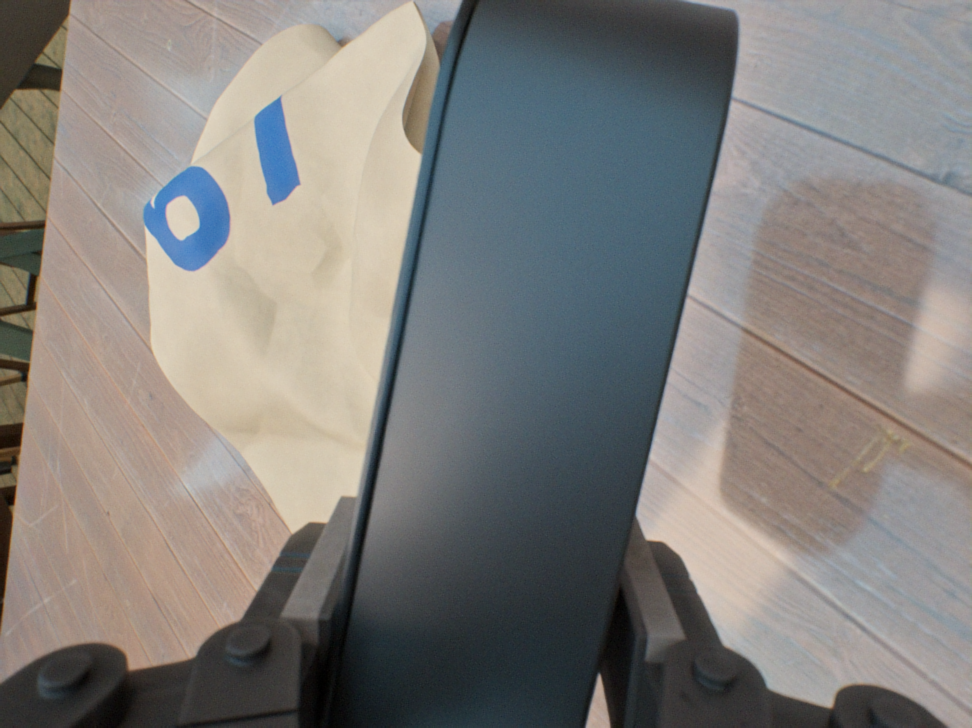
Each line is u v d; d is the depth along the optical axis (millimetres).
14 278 3036
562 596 82
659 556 112
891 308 165
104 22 449
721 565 198
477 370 81
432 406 82
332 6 294
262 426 306
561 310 80
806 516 181
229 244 268
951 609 161
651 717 82
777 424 184
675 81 78
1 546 1030
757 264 185
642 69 78
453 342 81
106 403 501
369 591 85
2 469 1111
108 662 75
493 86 79
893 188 162
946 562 161
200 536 418
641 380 79
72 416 551
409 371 82
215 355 291
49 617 637
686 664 80
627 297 79
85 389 527
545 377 80
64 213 526
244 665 76
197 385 304
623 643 93
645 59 79
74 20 483
